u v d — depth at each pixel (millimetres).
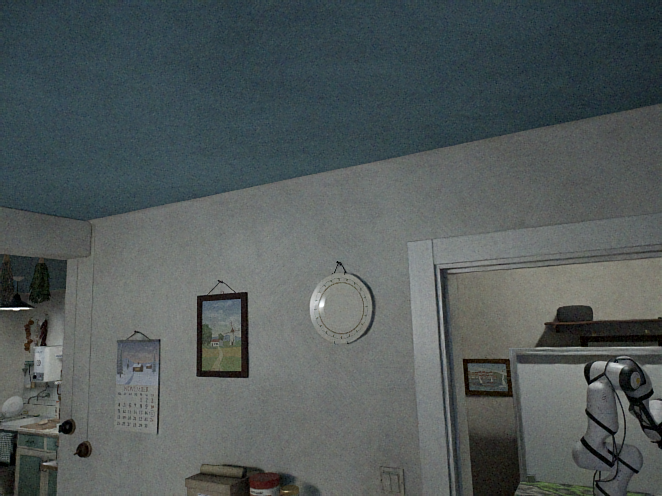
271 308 1820
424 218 1576
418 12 852
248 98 1151
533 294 3479
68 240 2267
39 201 1980
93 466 2180
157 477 1992
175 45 924
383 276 1621
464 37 933
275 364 1783
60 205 2055
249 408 1815
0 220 2015
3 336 6089
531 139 1439
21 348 6261
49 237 2189
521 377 2987
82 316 2338
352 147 1501
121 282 2234
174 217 2120
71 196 1925
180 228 2095
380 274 1627
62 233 2245
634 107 1284
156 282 2126
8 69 985
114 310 2234
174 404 1994
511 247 1424
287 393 1744
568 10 862
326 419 1659
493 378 3536
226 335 1897
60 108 1165
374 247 1649
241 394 1840
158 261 2135
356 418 1607
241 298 1872
